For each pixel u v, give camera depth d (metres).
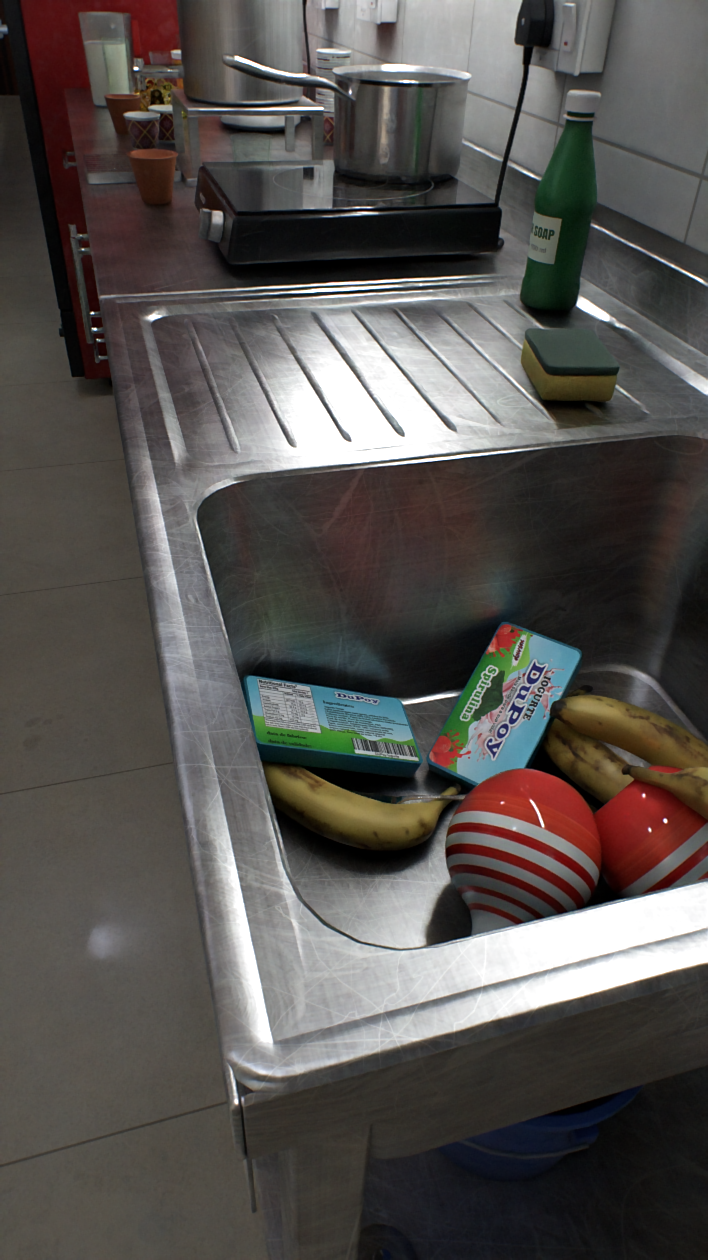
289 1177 0.373
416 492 0.663
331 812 0.638
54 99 2.247
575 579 0.761
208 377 0.763
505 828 0.552
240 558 0.650
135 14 2.186
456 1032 0.301
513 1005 0.309
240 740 0.410
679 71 0.817
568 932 0.335
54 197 2.385
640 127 0.884
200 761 0.397
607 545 0.749
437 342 0.857
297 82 1.009
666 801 0.568
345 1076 0.291
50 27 2.155
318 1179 0.374
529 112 1.091
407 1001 0.311
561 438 0.680
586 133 0.841
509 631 0.753
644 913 0.343
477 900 0.562
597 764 0.683
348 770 0.688
